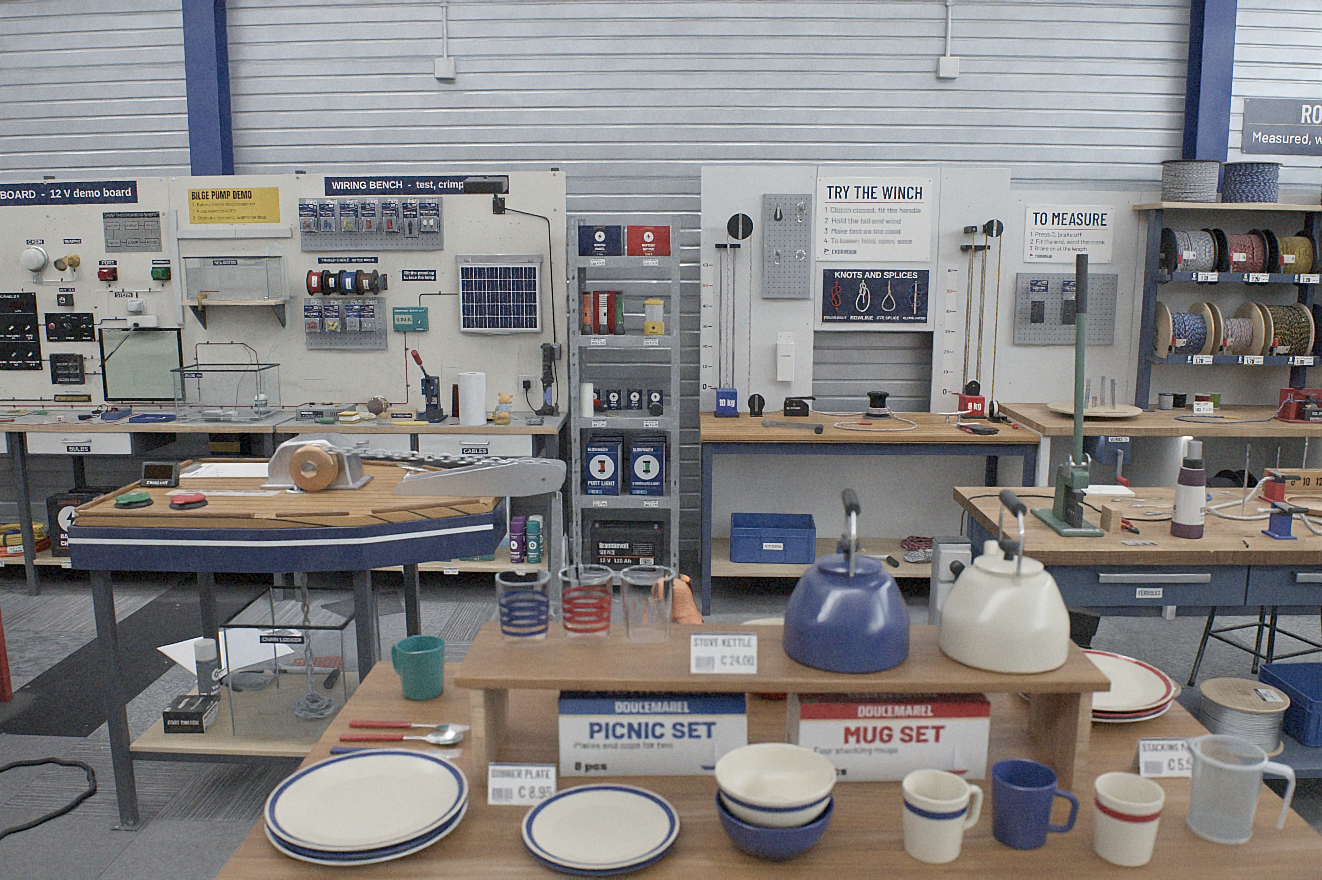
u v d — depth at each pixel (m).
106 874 2.713
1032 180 5.201
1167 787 1.434
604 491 4.946
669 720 1.471
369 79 5.176
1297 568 2.719
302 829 1.283
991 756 1.535
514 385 5.128
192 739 2.982
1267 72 5.058
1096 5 5.029
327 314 4.983
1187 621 4.650
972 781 1.462
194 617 4.701
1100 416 4.738
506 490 2.972
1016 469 4.891
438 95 5.183
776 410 5.215
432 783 1.402
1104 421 4.630
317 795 1.375
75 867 2.739
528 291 4.998
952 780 1.303
